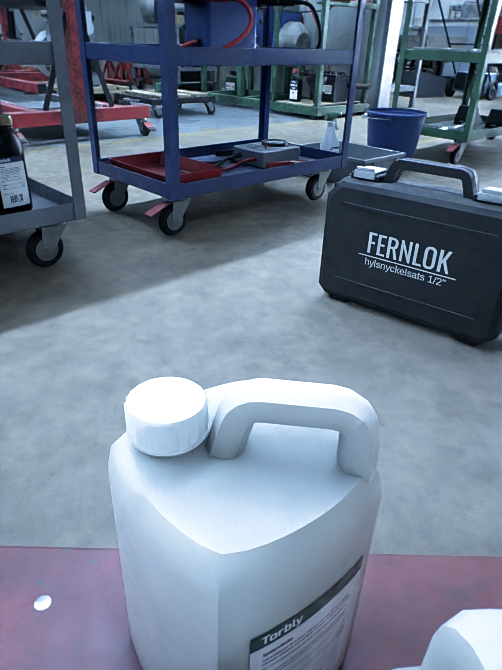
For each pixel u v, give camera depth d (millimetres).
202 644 289
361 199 1085
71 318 1120
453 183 2320
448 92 6185
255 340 1061
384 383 939
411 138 2428
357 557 331
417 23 8848
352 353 1027
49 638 432
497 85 5903
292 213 1847
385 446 793
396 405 883
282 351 1026
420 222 1022
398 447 791
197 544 267
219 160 1918
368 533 332
